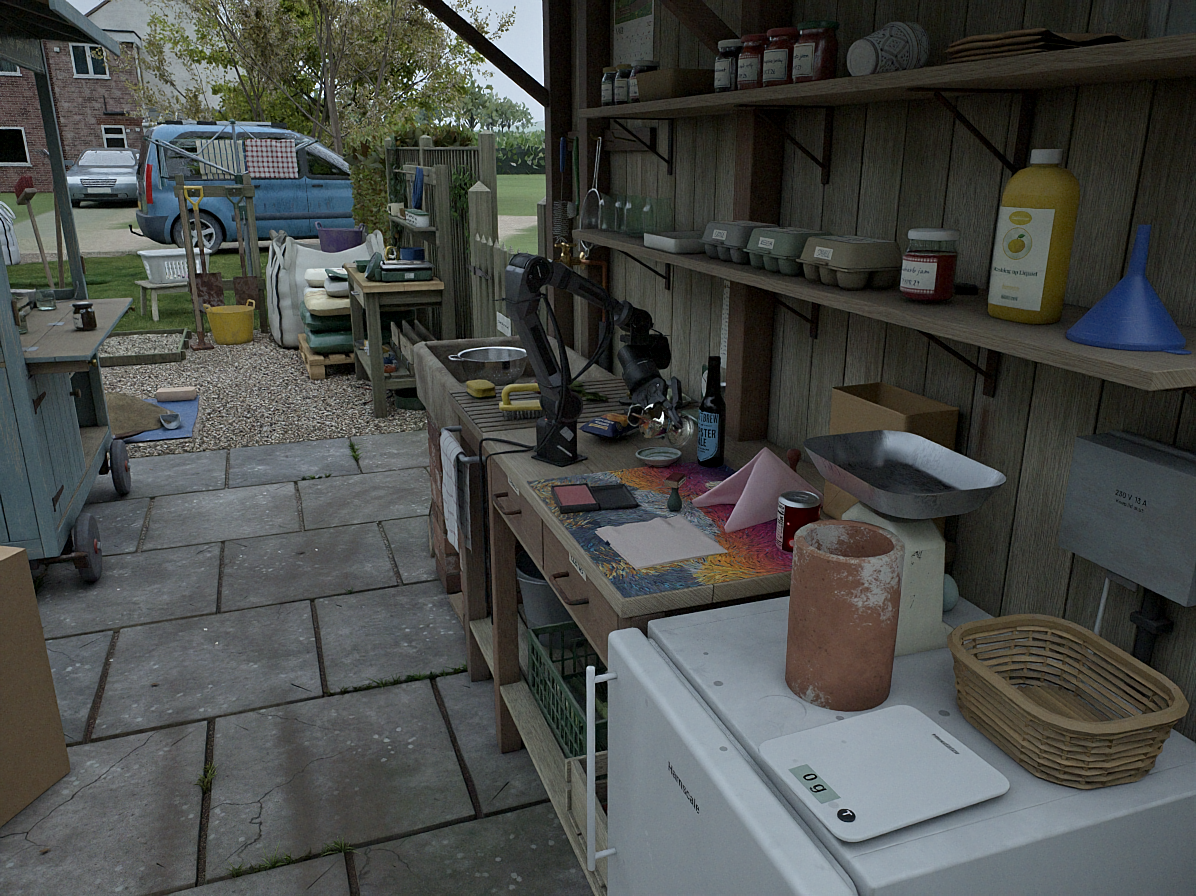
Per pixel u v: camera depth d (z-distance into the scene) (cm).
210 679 279.0
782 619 136.7
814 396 192.3
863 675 112.9
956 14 144.0
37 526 312.9
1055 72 101.6
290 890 199.9
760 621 136.1
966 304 129.0
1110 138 120.8
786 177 193.8
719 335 229.9
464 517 245.9
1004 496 144.8
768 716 113.4
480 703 267.1
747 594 143.6
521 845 213.0
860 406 155.6
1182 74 106.1
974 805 98.3
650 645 130.5
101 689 277.3
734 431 211.2
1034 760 102.7
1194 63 92.5
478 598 270.0
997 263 116.6
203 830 220.1
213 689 273.9
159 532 386.3
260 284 789.5
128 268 1213.2
